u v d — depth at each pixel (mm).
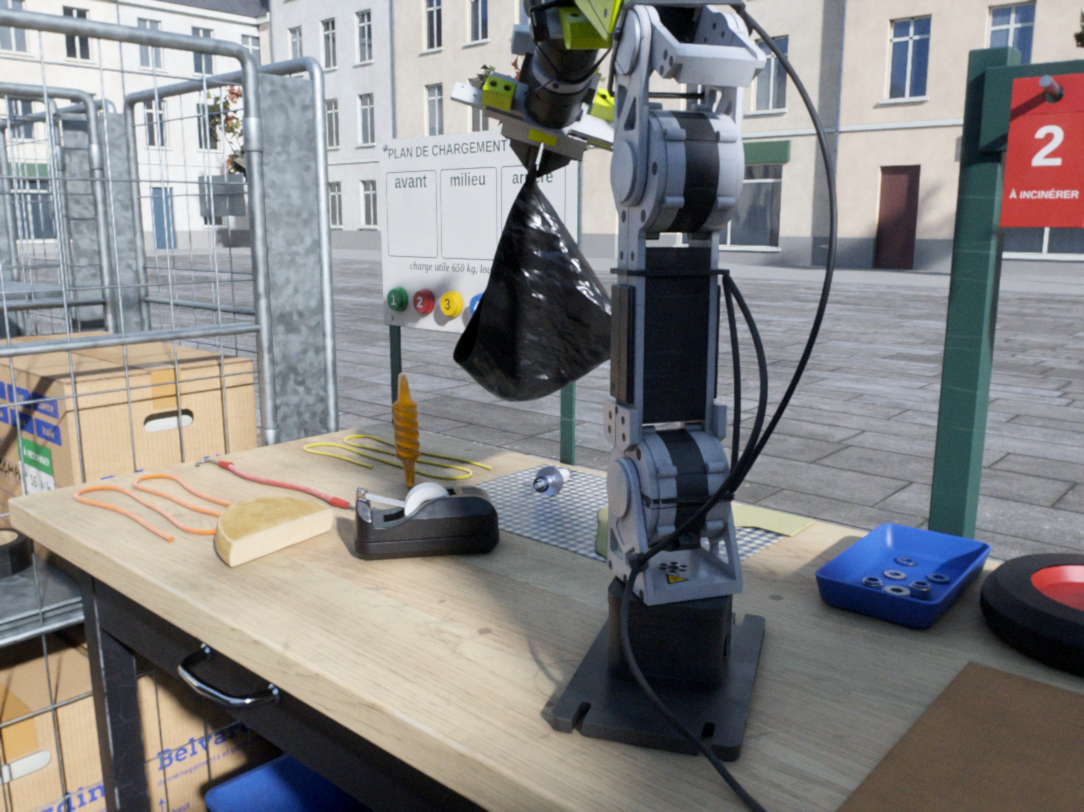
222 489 1181
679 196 604
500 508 1104
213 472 1261
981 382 934
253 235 1457
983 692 664
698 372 667
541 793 557
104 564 958
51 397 1356
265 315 1483
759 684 686
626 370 654
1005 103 869
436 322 1453
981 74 887
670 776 571
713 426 677
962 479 957
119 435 1387
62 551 1035
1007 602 744
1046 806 533
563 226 1004
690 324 658
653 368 656
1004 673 692
